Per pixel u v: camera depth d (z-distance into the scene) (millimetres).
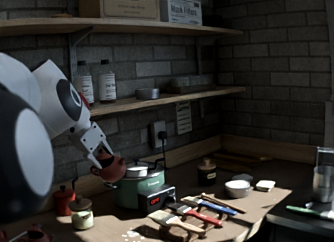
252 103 1624
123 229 937
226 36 1662
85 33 1014
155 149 1469
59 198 1015
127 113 1334
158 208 1033
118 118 1303
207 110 1718
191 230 829
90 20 933
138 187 1040
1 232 788
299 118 1439
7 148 183
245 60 1605
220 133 1812
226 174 1378
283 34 1414
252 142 1641
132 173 1089
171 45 1479
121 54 1280
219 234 872
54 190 1095
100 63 1213
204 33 1463
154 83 1426
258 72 1563
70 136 745
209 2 1654
